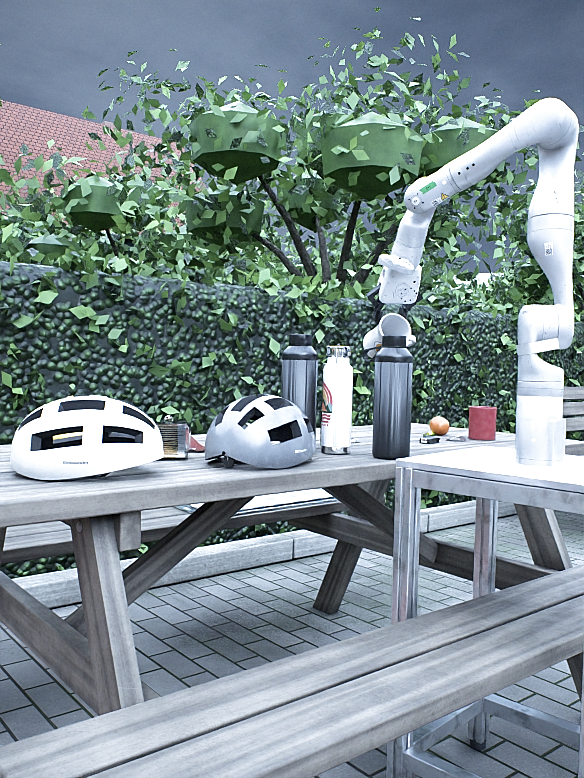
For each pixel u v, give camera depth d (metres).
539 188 1.480
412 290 1.786
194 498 1.275
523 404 1.460
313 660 1.238
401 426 1.636
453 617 1.466
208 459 1.517
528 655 1.280
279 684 1.142
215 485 1.302
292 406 1.541
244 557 3.249
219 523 1.715
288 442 1.464
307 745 0.961
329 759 0.969
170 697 1.089
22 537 2.028
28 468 1.253
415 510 1.494
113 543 1.210
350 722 1.026
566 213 1.434
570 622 1.451
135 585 1.580
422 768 1.464
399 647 1.303
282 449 1.451
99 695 1.179
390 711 1.061
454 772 1.424
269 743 0.964
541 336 1.436
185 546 1.657
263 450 1.429
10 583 1.739
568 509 1.248
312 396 1.725
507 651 1.296
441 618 1.458
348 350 1.712
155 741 0.962
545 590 1.657
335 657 1.252
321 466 1.510
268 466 1.437
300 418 1.528
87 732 0.980
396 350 1.636
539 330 1.431
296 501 2.572
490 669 1.217
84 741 0.957
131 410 1.334
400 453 1.638
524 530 2.047
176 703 1.070
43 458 1.244
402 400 1.634
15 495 1.116
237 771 0.896
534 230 1.455
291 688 1.129
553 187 1.455
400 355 1.628
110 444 1.261
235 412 1.462
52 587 2.684
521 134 1.461
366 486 2.545
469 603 1.555
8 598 1.672
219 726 1.015
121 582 1.193
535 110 1.442
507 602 1.567
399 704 1.084
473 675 1.192
